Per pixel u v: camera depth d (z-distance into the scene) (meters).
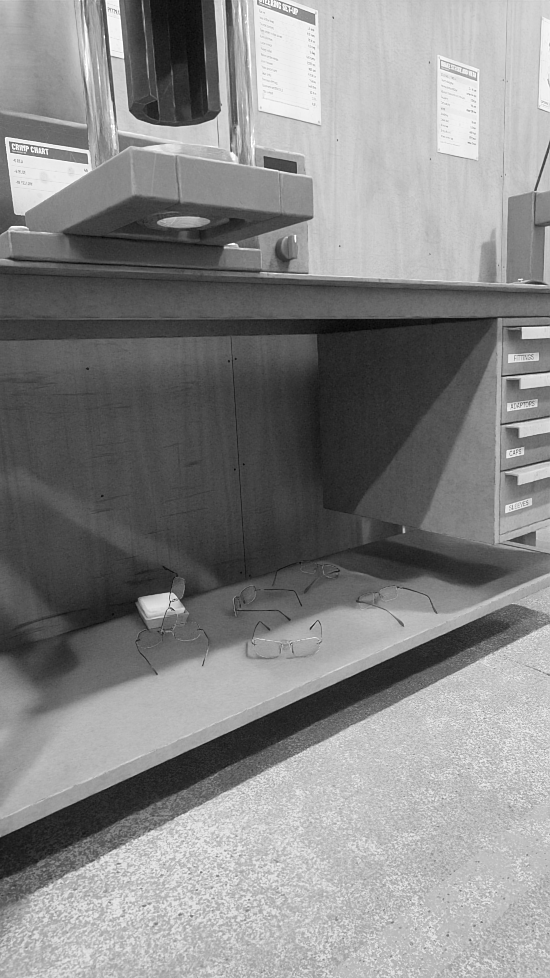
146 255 0.809
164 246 0.822
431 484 1.557
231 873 1.030
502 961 0.863
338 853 1.060
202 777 1.269
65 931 0.942
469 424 1.447
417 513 1.605
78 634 1.498
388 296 1.156
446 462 1.512
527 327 1.364
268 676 1.254
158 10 0.734
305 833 1.107
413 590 1.579
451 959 0.869
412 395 1.559
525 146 2.434
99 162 0.671
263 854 1.066
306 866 1.036
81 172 0.886
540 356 1.466
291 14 1.741
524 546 1.988
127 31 0.681
